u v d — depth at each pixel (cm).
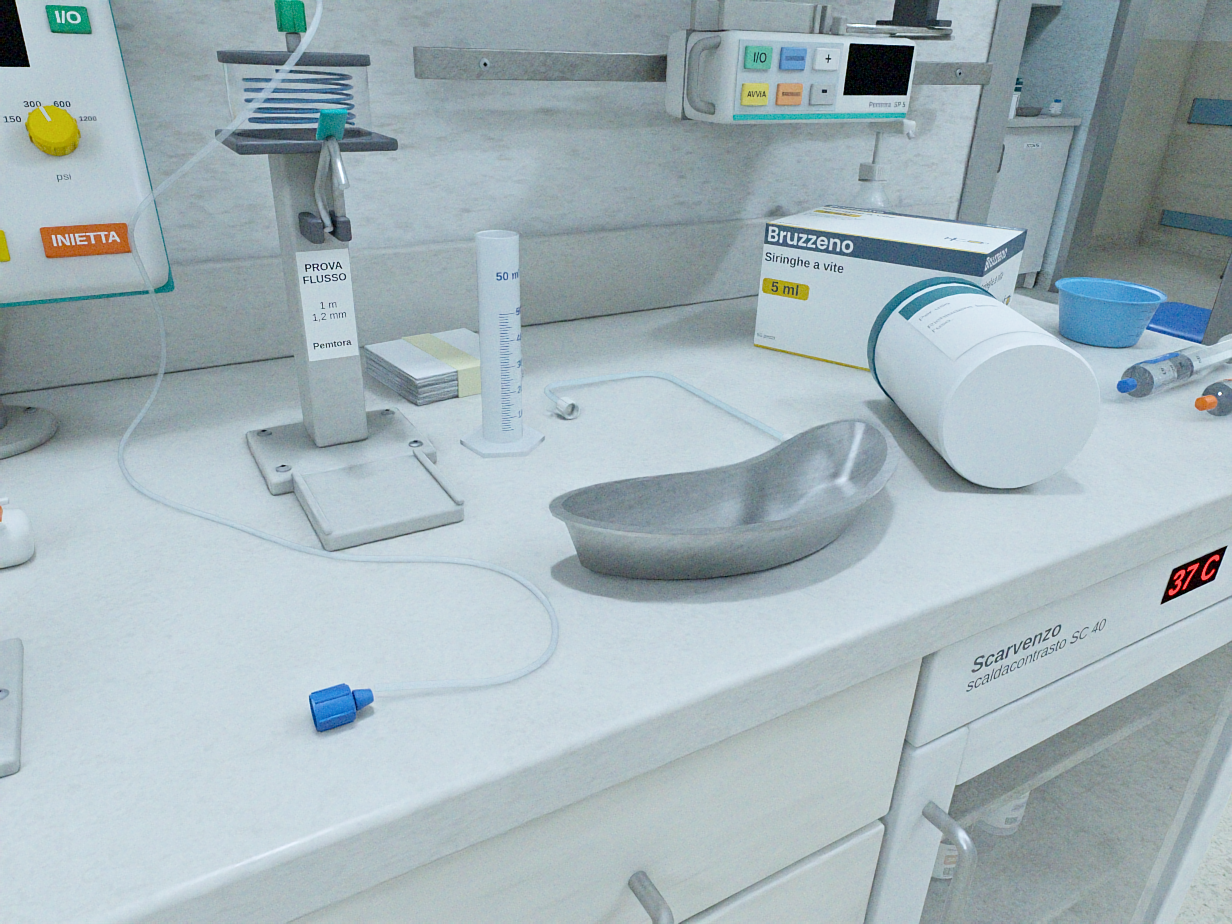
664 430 67.4
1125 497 59.2
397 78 77.5
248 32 70.6
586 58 80.3
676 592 47.3
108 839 31.8
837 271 79.7
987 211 122.0
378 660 41.4
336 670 40.7
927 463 63.3
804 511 55.5
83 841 31.7
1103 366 84.6
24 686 39.1
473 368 72.0
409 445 60.5
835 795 53.1
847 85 81.7
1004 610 51.1
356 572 48.2
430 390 70.5
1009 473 58.4
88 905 29.4
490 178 85.2
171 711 37.9
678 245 96.6
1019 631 56.9
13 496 54.9
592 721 38.1
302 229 52.7
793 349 84.8
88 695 38.7
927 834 61.7
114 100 59.4
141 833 32.1
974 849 57.3
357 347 58.1
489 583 47.6
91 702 38.3
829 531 50.0
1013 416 56.6
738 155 98.6
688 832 46.8
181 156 71.5
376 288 81.6
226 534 51.5
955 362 56.9
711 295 101.5
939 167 115.0
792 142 101.6
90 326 71.0
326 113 45.6
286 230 53.9
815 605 46.6
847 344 81.5
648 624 44.6
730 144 97.5
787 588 48.0
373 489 54.6
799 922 57.1
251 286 76.0
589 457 62.5
